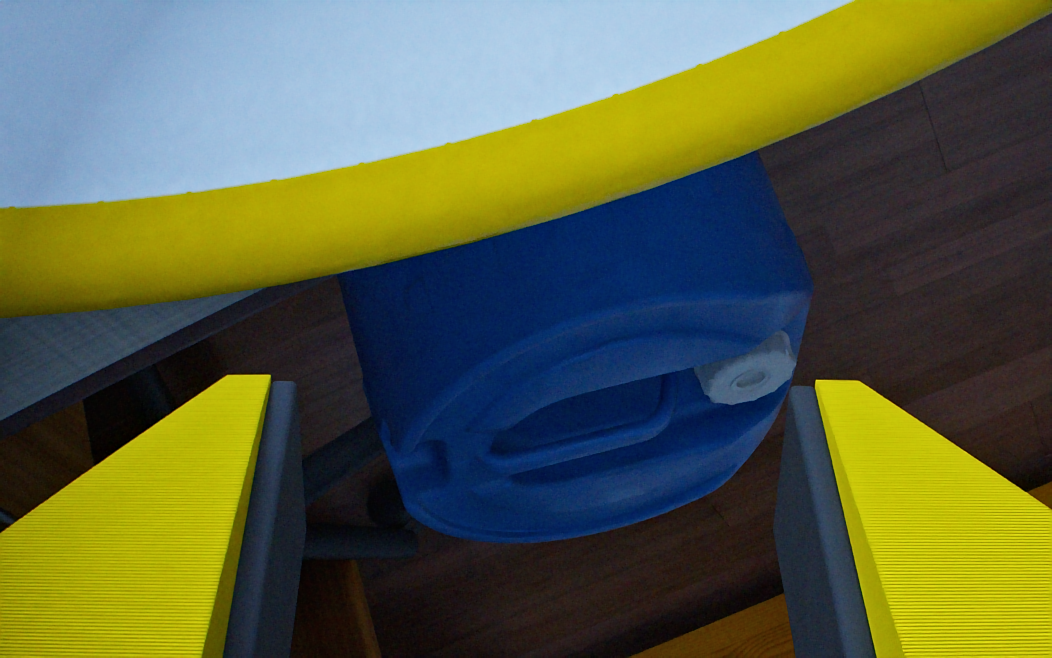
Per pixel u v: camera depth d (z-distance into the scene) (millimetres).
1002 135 1684
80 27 143
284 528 131
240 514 122
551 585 2270
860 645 119
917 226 1785
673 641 2470
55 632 106
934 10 158
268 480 128
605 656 2542
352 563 1949
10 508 1222
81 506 119
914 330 1977
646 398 1168
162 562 114
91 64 144
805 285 1091
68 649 105
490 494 1145
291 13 150
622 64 157
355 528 1809
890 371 2046
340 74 152
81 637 106
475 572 2167
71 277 151
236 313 249
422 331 1039
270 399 135
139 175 148
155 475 123
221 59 148
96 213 148
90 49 144
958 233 1821
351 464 1638
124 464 124
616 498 1207
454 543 2081
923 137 1647
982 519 125
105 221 149
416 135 156
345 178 155
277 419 133
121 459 125
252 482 128
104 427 1634
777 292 1053
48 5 141
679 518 2215
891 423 136
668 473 1198
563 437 1175
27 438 1287
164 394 1473
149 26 145
